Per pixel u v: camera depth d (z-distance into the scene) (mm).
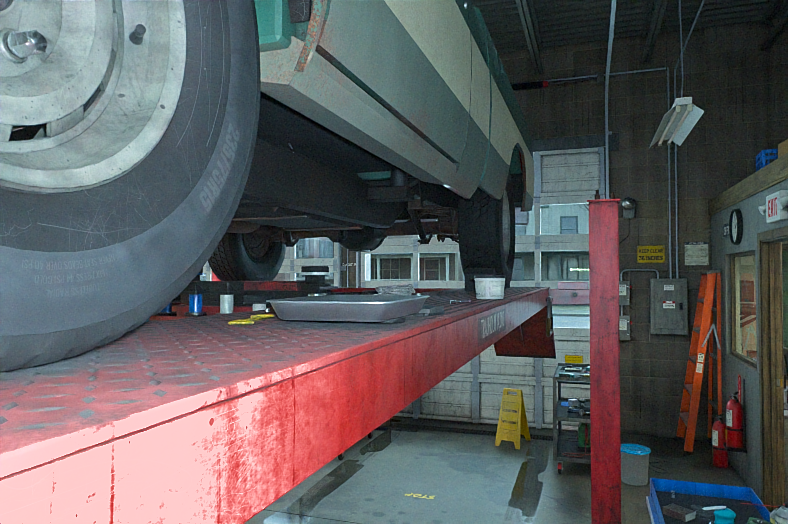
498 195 2833
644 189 6670
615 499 3677
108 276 553
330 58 1032
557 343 6914
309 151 2079
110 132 643
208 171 700
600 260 3731
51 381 462
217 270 3635
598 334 3727
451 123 1792
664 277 6587
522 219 4346
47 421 335
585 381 5276
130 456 349
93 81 628
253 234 3794
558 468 5292
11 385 446
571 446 5768
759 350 4581
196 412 409
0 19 554
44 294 488
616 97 6785
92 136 629
